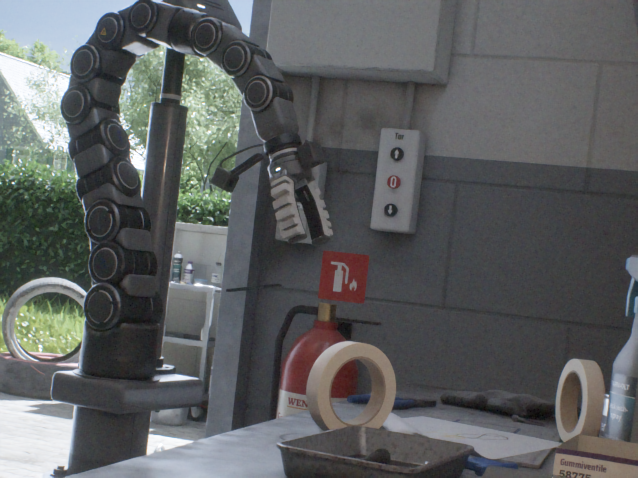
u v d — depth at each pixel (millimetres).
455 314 2154
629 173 2060
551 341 2098
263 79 1314
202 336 6933
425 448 1139
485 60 2144
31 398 7089
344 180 2226
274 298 2268
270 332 2269
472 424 1487
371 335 2205
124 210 1420
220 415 2230
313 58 2111
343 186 2227
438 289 2165
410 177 2122
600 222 2074
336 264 2227
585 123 2085
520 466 1209
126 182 1432
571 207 2091
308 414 1439
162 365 1544
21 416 6348
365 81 2216
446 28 2100
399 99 2194
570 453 1008
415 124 2184
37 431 5920
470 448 1100
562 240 2095
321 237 1317
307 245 2248
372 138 2210
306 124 2252
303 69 2165
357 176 2218
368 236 2209
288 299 2258
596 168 2078
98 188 1428
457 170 2157
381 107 2205
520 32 2124
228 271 2230
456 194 2157
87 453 1394
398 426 1286
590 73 2084
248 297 2232
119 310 1384
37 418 6336
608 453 1112
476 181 2146
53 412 6623
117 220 1404
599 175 2076
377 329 2201
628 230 2059
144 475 939
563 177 2096
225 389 2228
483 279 2139
